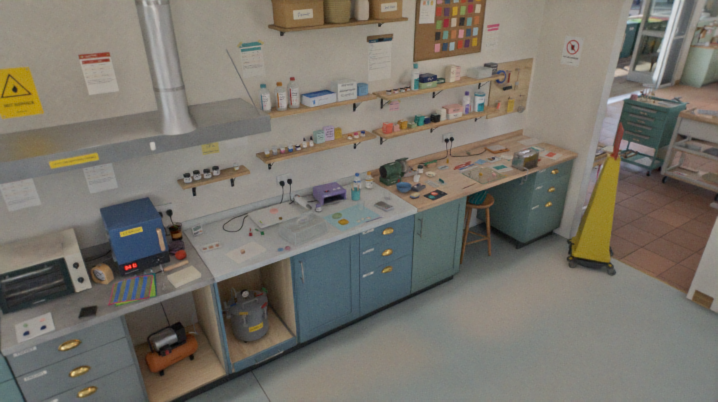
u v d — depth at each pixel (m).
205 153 3.105
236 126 2.671
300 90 3.317
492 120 4.567
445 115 4.014
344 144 3.492
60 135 2.452
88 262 2.885
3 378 2.336
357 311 3.592
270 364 3.353
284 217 3.298
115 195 2.898
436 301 3.952
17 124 2.494
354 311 3.573
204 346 3.347
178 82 2.427
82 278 2.579
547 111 4.624
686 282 4.176
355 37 3.400
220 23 2.857
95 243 2.941
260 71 3.105
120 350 2.624
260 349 3.278
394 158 4.050
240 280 3.619
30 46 2.402
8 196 2.594
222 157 3.186
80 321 2.423
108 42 2.578
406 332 3.630
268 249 3.002
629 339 3.562
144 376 3.114
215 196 3.265
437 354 3.430
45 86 2.498
